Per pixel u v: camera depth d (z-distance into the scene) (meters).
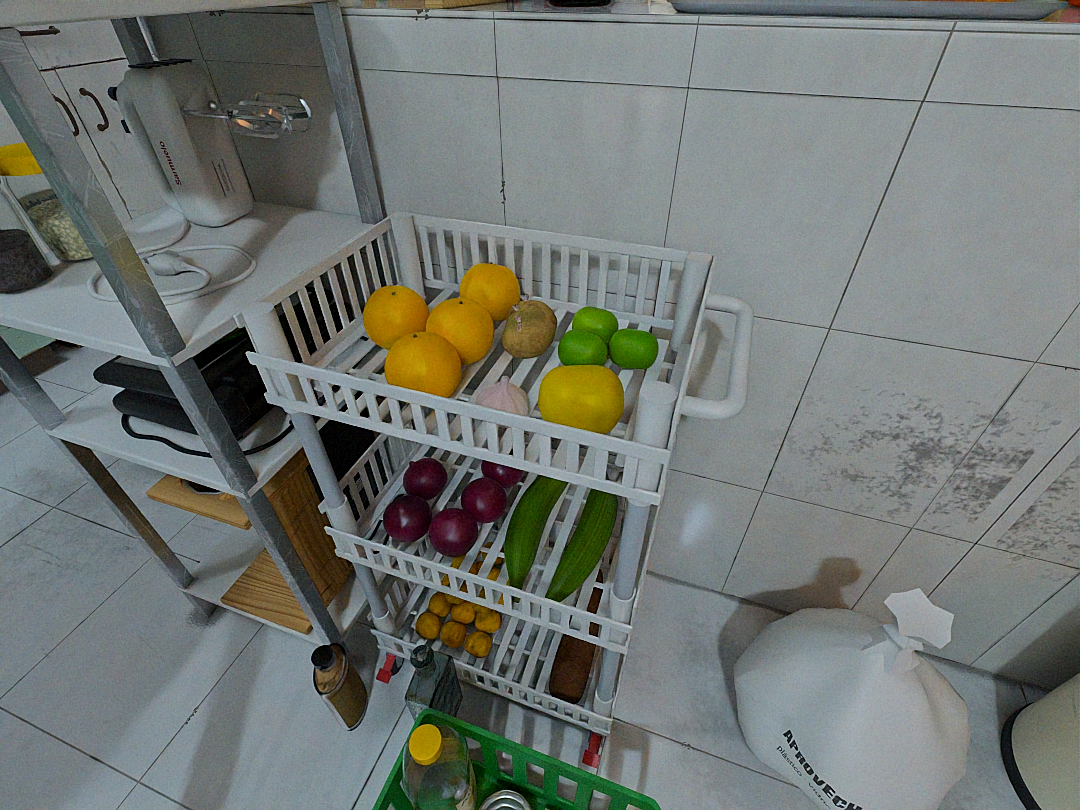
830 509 0.814
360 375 0.561
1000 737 0.843
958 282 0.563
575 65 0.557
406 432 0.483
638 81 0.547
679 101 0.547
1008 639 0.857
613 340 0.558
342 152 0.717
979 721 0.861
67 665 0.933
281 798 0.783
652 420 0.381
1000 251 0.533
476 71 0.594
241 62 0.686
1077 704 0.712
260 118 0.594
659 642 0.962
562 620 0.605
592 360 0.543
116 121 1.652
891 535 0.806
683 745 0.835
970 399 0.636
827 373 0.678
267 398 0.526
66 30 1.486
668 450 0.391
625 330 0.556
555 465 0.460
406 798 0.715
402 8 0.582
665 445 0.403
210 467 0.633
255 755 0.826
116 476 1.278
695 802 0.779
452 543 0.674
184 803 0.779
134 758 0.823
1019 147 0.479
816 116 0.516
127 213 1.740
